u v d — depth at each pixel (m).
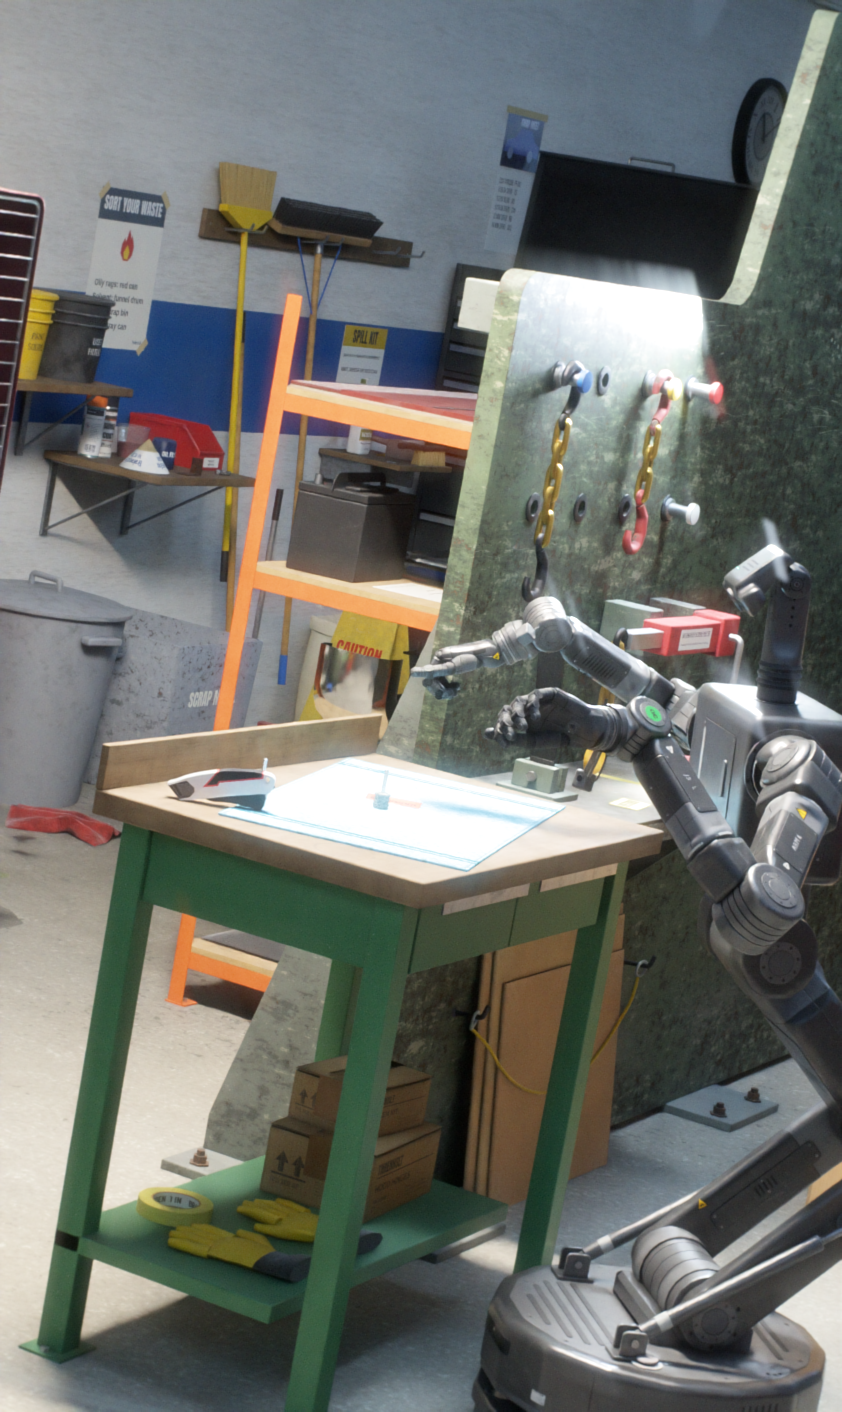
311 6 10.139
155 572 10.097
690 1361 4.661
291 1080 5.932
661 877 6.617
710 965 6.992
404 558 7.158
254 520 6.957
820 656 7.156
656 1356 4.657
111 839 8.728
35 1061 6.476
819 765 4.416
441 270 11.310
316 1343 4.691
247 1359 5.042
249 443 10.422
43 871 8.193
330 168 10.473
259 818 4.760
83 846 8.576
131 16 9.282
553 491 5.638
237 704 9.622
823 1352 4.821
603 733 4.220
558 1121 5.322
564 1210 6.117
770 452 6.607
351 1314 5.332
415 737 5.768
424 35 10.817
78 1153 4.873
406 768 5.441
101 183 9.343
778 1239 4.675
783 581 4.598
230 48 9.782
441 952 4.744
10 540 9.353
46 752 8.926
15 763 8.911
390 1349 5.200
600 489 5.903
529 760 5.648
